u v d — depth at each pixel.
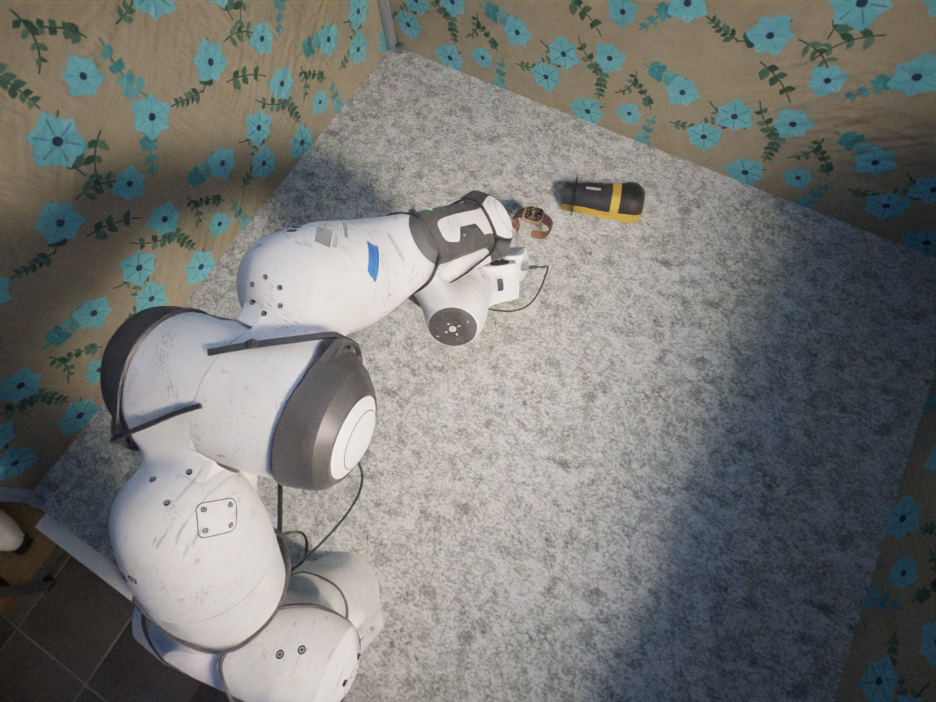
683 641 0.826
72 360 0.913
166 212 0.943
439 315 0.694
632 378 0.976
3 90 0.648
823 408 0.937
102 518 0.943
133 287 0.955
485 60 1.187
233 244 1.127
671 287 1.035
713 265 1.046
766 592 0.843
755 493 0.895
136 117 0.813
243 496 0.383
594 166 1.143
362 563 0.878
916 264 1.022
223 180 1.025
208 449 0.365
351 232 0.455
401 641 0.848
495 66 1.187
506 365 0.999
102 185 0.815
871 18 0.743
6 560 1.548
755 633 0.824
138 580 0.355
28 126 0.690
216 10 0.847
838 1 0.746
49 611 1.586
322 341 0.388
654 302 1.026
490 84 1.240
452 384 0.992
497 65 1.181
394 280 0.493
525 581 0.868
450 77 1.255
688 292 1.029
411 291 0.533
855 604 0.830
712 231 1.072
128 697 1.496
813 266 1.033
